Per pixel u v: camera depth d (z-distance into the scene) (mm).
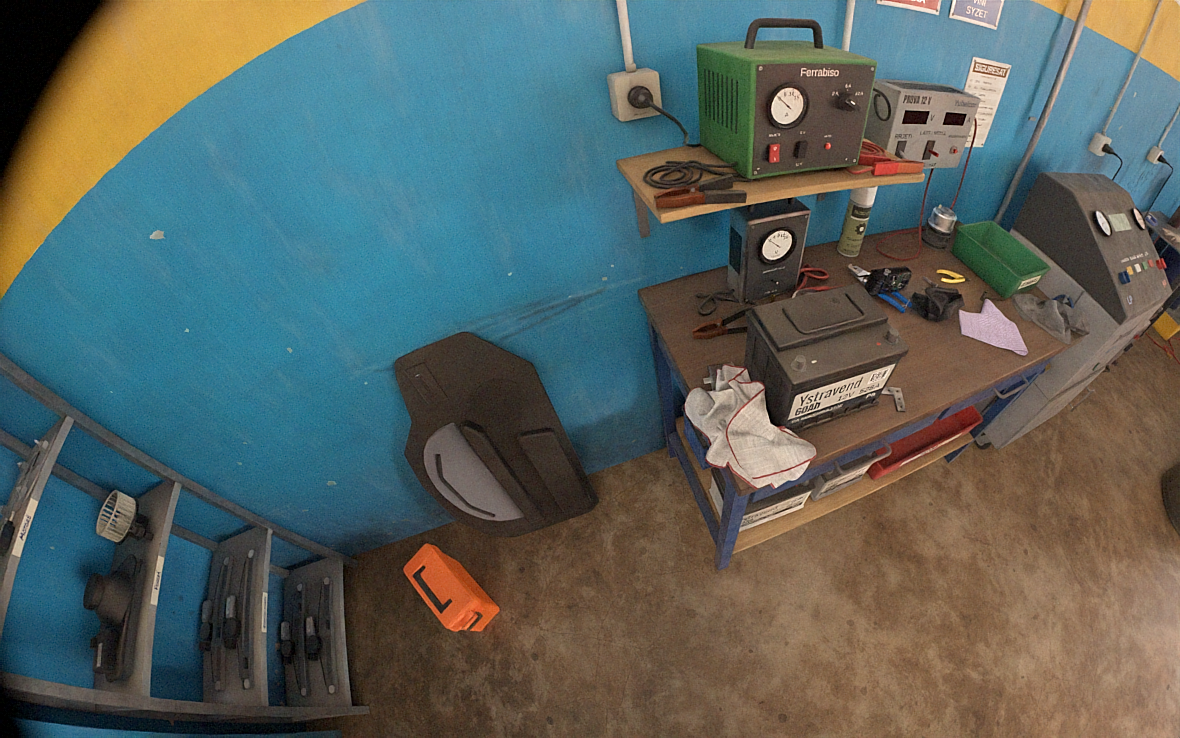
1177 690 837
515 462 1271
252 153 410
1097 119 825
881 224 1064
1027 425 1269
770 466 693
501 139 599
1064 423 1594
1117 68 635
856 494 1314
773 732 1134
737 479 712
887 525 1463
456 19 406
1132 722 849
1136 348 1807
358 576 1514
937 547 1390
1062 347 813
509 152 624
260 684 811
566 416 1330
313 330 728
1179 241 1187
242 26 259
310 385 832
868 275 953
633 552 1509
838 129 545
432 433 1075
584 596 1434
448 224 691
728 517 930
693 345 884
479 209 693
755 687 1220
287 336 705
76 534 523
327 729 1158
